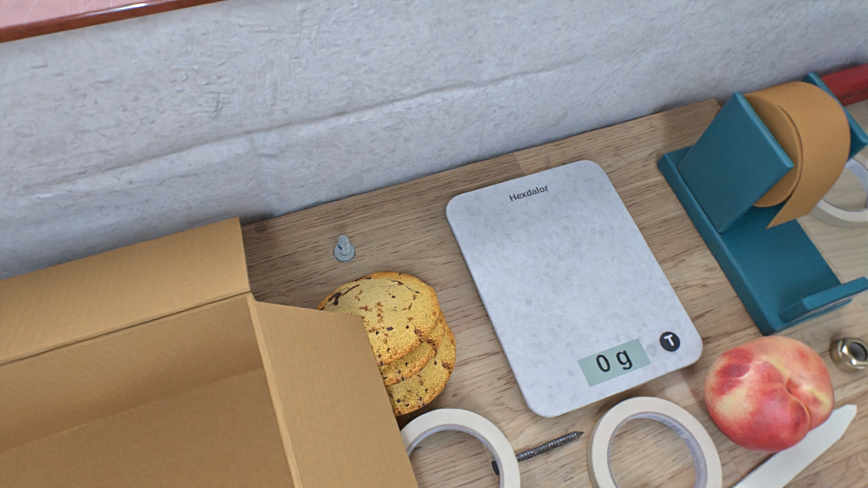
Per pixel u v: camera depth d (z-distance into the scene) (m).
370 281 0.515
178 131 0.451
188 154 0.481
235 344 0.438
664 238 0.591
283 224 0.568
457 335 0.531
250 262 0.548
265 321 0.374
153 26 0.366
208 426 0.478
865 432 0.519
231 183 0.525
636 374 0.508
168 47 0.381
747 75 0.691
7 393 0.375
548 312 0.528
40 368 0.362
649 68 0.608
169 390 0.473
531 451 0.484
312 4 0.394
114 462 0.461
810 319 0.555
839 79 0.702
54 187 0.457
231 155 0.494
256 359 0.481
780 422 0.442
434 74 0.498
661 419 0.504
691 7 0.539
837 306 0.548
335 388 0.396
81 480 0.454
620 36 0.539
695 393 0.523
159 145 0.456
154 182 0.487
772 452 0.505
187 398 0.486
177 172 0.487
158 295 0.380
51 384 0.387
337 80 0.464
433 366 0.492
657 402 0.502
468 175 0.608
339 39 0.428
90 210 0.489
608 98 0.629
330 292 0.541
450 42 0.472
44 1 0.328
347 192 0.606
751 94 0.509
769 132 0.486
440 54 0.480
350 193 0.609
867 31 0.705
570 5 0.479
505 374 0.519
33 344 0.352
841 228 0.672
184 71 0.404
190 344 0.410
